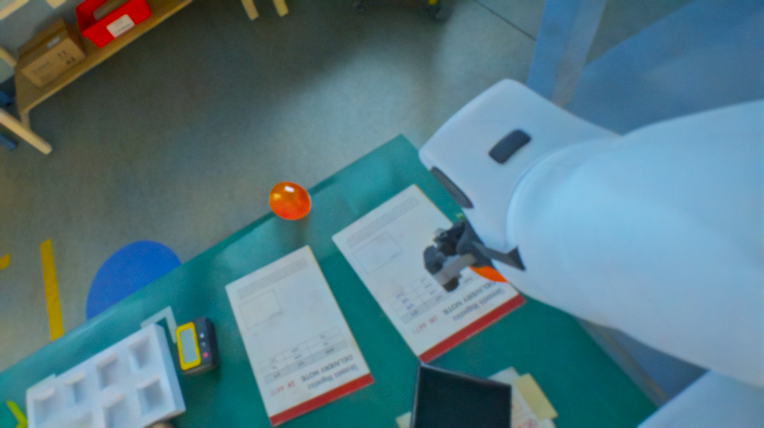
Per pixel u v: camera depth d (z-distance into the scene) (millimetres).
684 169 123
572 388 487
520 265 211
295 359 614
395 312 593
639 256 132
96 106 2375
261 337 648
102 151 2173
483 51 1604
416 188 666
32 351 1745
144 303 758
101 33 2212
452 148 242
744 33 483
